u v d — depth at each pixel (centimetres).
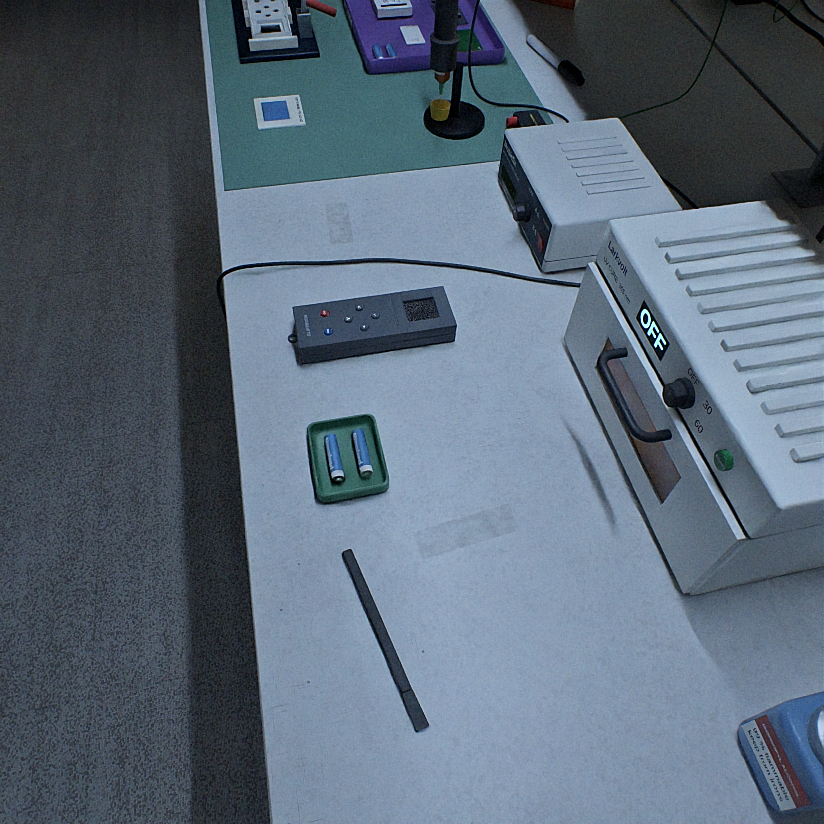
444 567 52.0
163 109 245.9
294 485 55.7
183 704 129.0
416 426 59.6
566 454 58.4
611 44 101.1
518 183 73.5
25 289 191.1
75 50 268.0
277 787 43.0
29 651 133.7
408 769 43.9
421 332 63.2
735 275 50.5
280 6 100.4
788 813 42.1
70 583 142.0
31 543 146.9
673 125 88.9
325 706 45.9
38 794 119.5
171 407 169.1
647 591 51.4
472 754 44.5
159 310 188.1
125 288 192.6
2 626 136.3
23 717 126.7
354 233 74.3
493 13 105.6
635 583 51.8
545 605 50.5
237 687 131.1
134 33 277.4
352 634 48.8
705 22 106.3
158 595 141.1
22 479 155.9
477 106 89.6
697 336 46.8
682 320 47.6
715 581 49.0
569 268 71.3
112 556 145.8
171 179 222.3
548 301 69.2
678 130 88.3
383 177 80.3
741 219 54.4
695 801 43.3
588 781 43.8
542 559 52.7
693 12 108.1
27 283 192.5
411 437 58.9
